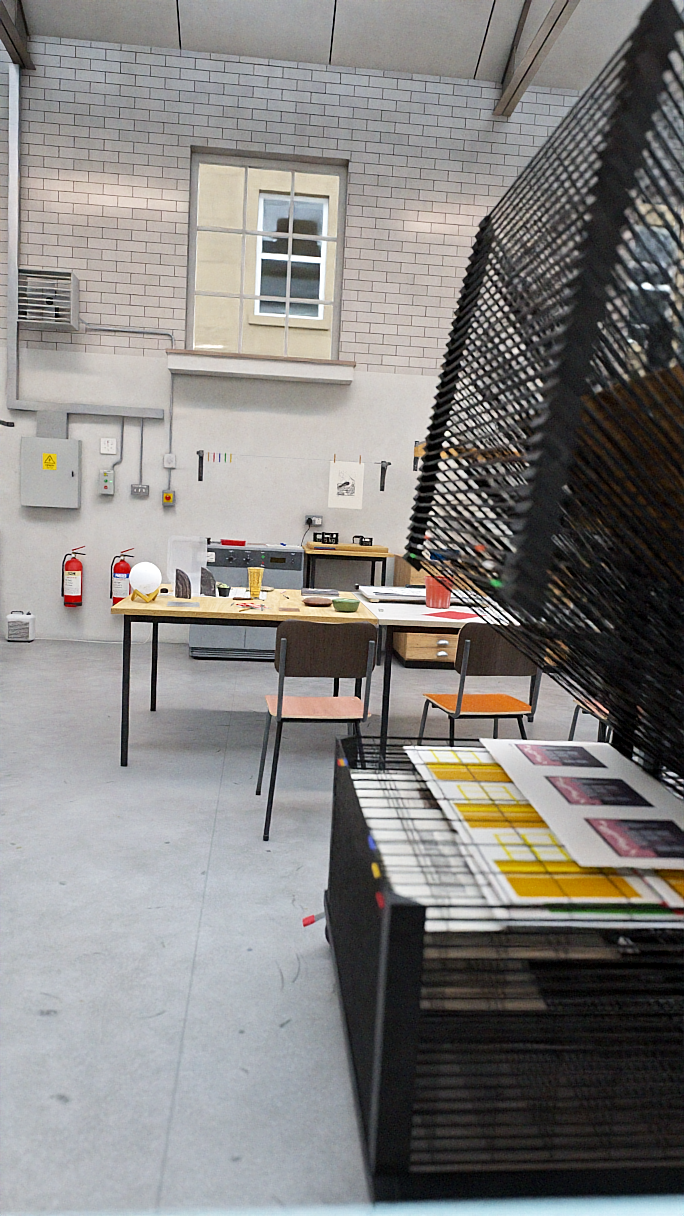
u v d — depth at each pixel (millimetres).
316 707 3393
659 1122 1424
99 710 4962
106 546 7297
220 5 6554
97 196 6956
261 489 7355
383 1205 1340
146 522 7303
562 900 1429
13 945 2341
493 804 1888
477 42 6814
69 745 4237
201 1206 1507
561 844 1670
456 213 7223
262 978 2243
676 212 1245
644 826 1736
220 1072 1864
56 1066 1856
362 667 3250
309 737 4617
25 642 7083
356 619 3913
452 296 7303
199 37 6784
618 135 1224
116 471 7230
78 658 6510
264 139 7017
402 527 7503
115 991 2149
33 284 6993
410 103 7084
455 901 1501
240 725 4792
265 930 2497
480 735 4849
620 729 2260
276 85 6975
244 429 7282
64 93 6841
